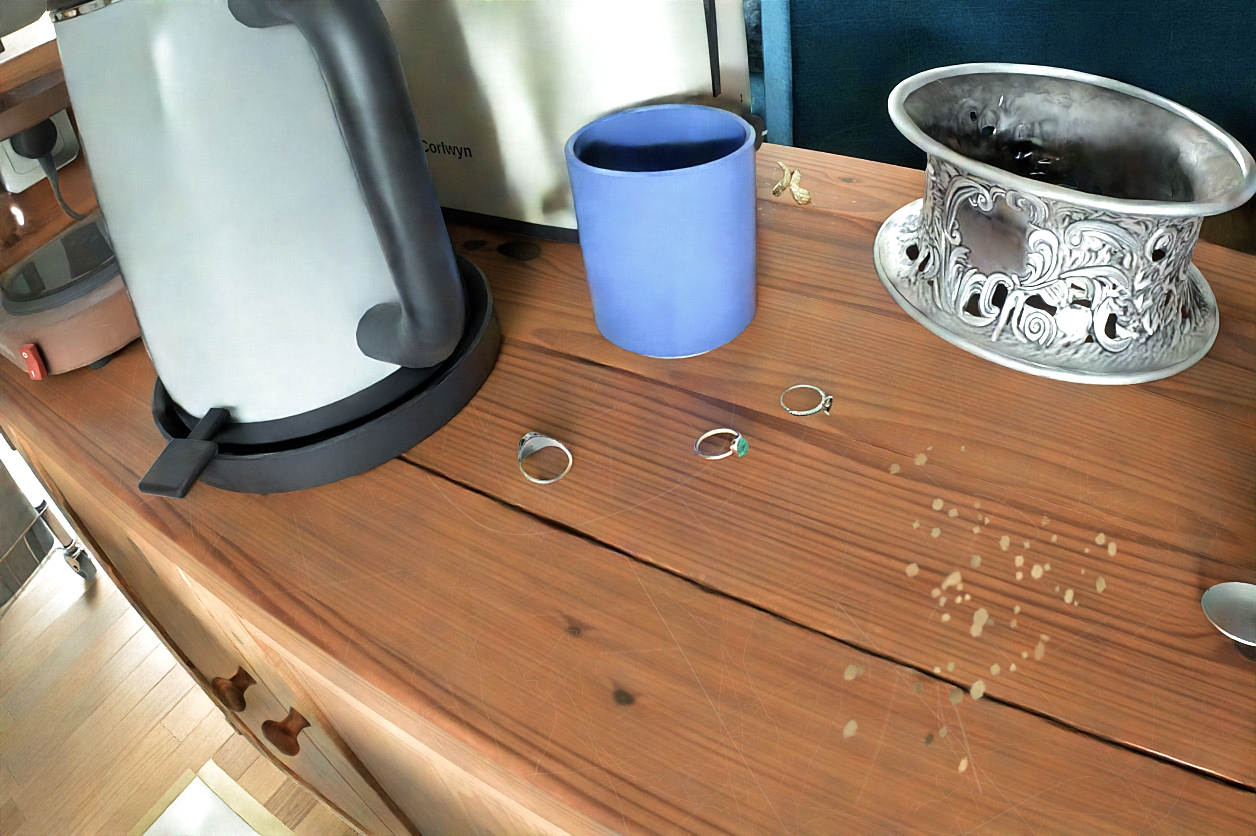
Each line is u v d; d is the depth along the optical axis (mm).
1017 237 328
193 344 304
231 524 328
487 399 370
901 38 1527
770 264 428
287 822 1068
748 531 294
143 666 1302
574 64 381
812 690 242
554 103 400
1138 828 188
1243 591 232
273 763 1031
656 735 238
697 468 321
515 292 436
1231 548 252
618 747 236
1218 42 1630
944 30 1528
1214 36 1617
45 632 1378
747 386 355
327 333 312
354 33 210
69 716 1225
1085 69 1635
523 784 239
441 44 411
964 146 417
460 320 280
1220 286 374
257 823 1066
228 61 246
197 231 274
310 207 287
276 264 289
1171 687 218
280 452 323
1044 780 206
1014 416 320
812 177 504
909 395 338
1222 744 199
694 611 271
